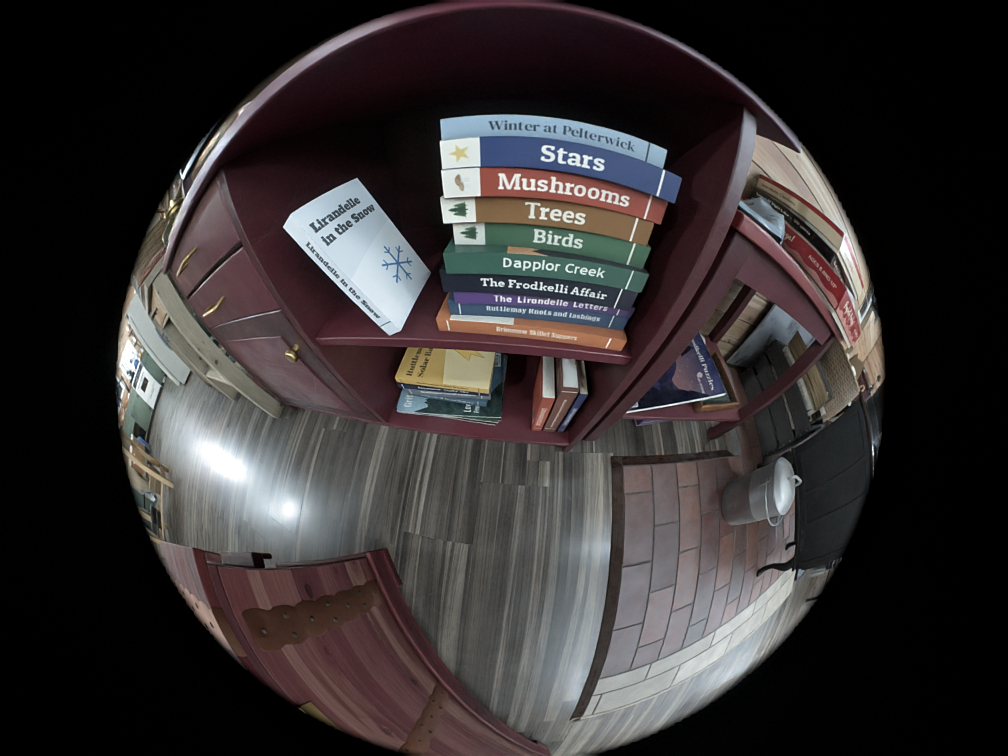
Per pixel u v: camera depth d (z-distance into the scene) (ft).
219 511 1.154
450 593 1.326
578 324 0.870
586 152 0.326
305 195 0.580
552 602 1.276
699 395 1.313
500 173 0.411
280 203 0.462
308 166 0.489
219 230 0.265
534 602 1.286
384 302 0.829
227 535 1.013
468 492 1.815
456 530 1.636
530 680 0.762
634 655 0.761
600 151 0.314
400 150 1.008
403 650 0.702
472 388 1.646
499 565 1.480
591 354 0.894
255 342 0.943
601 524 1.632
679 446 1.959
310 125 0.286
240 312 0.707
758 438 1.831
